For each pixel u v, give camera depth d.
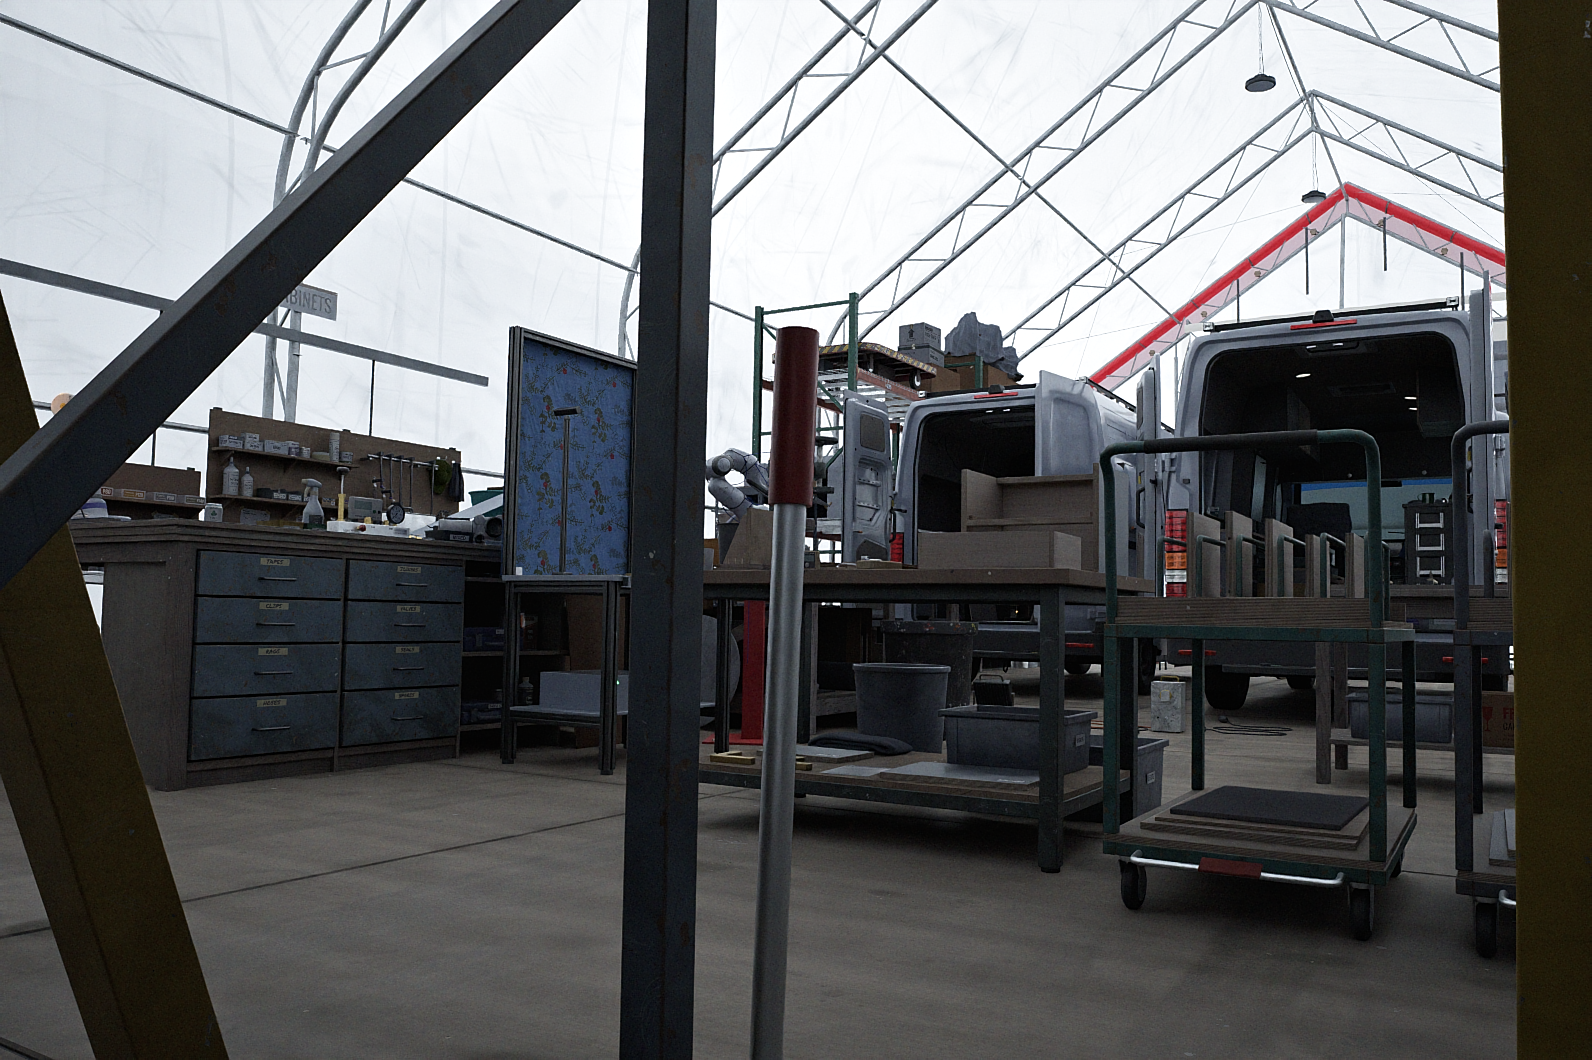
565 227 10.593
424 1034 1.752
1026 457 12.635
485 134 9.426
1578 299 0.819
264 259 0.523
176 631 4.018
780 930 0.771
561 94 9.490
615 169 10.523
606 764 4.641
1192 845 2.498
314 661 4.465
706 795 4.174
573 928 2.368
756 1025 0.765
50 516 0.444
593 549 5.486
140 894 0.659
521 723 5.420
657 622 0.769
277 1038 1.719
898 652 6.302
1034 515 3.776
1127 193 15.494
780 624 0.790
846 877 2.889
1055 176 14.260
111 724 0.647
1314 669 7.317
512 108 9.373
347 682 4.591
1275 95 15.120
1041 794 2.999
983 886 2.816
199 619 4.074
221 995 1.903
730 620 5.368
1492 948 2.224
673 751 0.763
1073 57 12.354
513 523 5.002
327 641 4.516
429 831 3.379
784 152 11.447
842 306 14.425
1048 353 18.827
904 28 10.013
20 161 6.834
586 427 5.457
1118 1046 1.757
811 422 0.805
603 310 11.256
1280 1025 1.858
